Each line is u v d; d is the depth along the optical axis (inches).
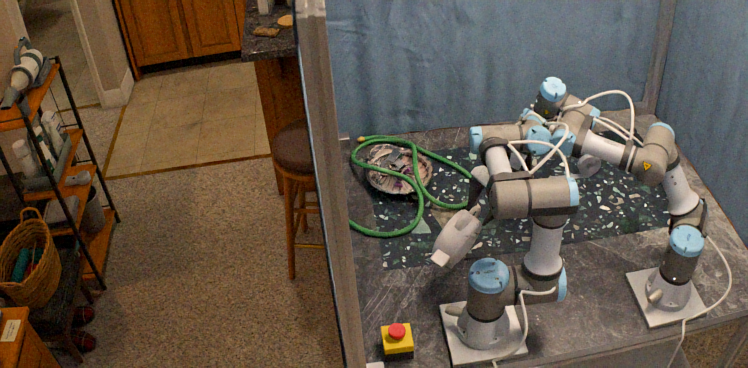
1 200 102.06
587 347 56.78
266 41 96.88
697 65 70.73
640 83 82.56
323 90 35.61
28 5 203.16
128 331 100.35
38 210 91.85
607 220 69.17
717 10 63.65
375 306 62.58
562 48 77.85
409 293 63.56
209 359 95.80
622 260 64.56
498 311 54.83
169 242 116.04
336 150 38.38
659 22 75.50
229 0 152.04
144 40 155.31
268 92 108.89
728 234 65.84
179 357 96.19
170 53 159.05
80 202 103.25
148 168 133.51
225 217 120.39
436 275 65.11
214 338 98.91
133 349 97.49
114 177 131.85
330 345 97.01
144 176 131.56
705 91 69.66
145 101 154.57
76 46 184.30
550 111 60.48
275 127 113.78
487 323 55.54
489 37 75.85
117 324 101.52
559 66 79.58
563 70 80.09
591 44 77.65
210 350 97.12
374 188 75.79
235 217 120.23
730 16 61.51
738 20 60.00
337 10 71.30
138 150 138.82
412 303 62.57
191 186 128.00
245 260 111.65
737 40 60.82
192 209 122.67
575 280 63.12
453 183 75.60
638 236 66.97
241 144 137.61
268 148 135.85
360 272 66.08
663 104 81.52
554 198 47.77
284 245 113.94
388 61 76.55
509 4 73.07
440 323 60.47
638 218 69.01
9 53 94.77
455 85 79.81
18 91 89.40
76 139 103.37
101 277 106.16
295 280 107.54
